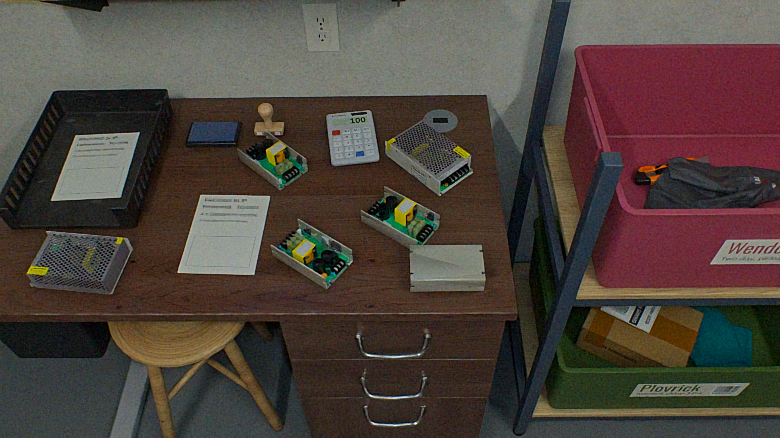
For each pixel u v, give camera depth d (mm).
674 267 1170
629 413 1634
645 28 1358
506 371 1863
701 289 1227
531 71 1445
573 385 1522
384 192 1278
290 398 1823
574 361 1721
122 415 1757
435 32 1370
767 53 1326
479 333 1208
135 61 1431
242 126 1437
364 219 1240
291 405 1809
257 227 1248
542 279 1616
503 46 1395
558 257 1302
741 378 1488
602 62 1346
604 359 1718
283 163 1321
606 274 1199
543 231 1768
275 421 1727
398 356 1189
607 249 1160
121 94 1433
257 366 1888
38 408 1816
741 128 1469
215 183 1327
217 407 1809
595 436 1736
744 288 1227
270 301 1142
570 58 1417
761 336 1756
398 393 1402
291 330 1204
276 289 1158
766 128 1468
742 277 1196
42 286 1164
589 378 1490
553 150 1475
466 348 1251
